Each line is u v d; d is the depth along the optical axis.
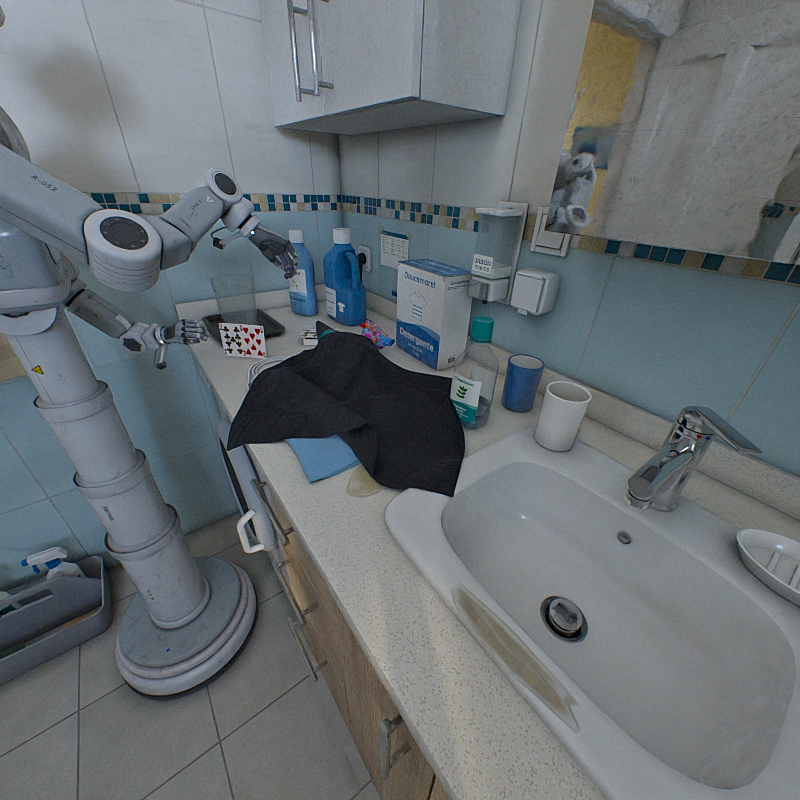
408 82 0.590
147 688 1.001
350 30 0.663
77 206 0.446
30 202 0.420
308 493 0.547
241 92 0.999
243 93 1.002
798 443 0.516
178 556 0.981
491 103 0.689
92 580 1.197
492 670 0.355
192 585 1.054
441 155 0.876
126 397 1.158
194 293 1.144
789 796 0.278
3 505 1.087
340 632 0.622
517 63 0.672
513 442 0.647
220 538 1.507
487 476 0.583
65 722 0.992
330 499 0.538
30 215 0.427
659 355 0.625
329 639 0.738
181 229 0.521
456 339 0.897
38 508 1.147
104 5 0.796
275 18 0.854
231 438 0.667
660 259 0.583
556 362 0.789
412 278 0.886
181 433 1.316
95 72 0.829
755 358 0.526
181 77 0.916
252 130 1.050
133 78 0.868
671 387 0.624
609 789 0.280
